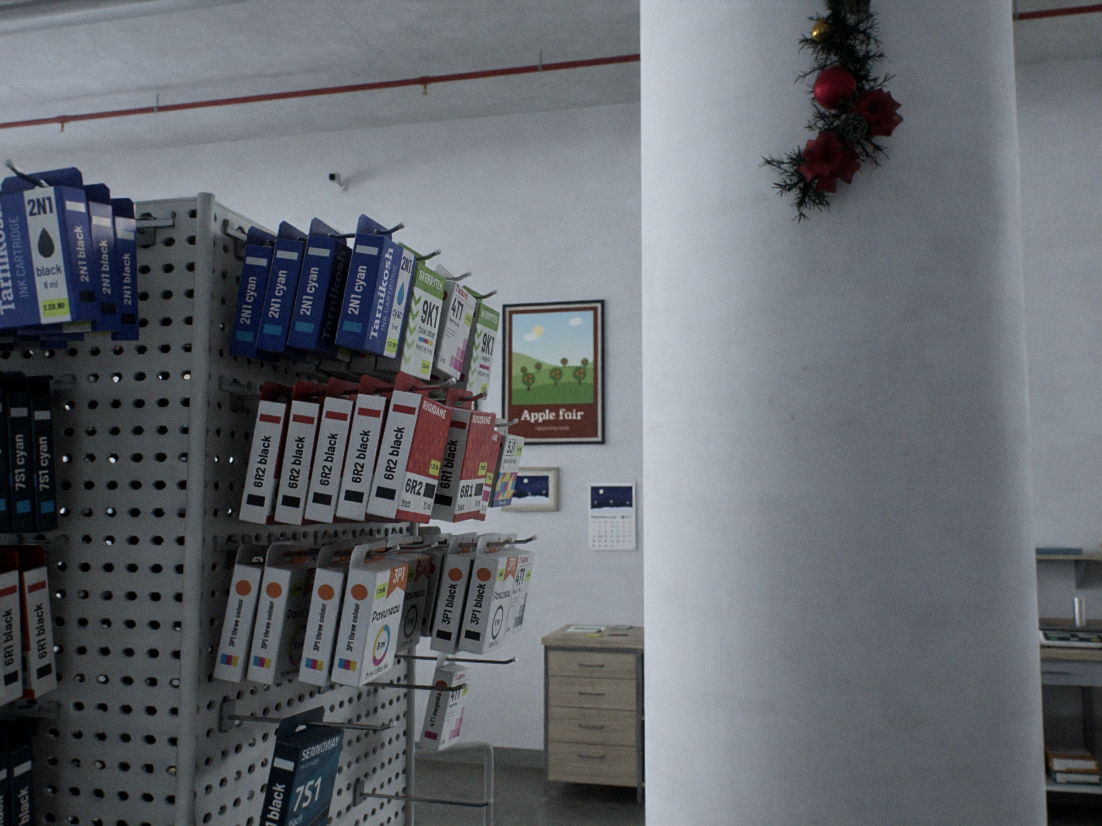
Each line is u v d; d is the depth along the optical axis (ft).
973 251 6.890
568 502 20.716
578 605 20.465
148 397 2.895
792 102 6.948
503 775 19.742
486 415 3.199
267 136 23.170
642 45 8.345
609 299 20.903
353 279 2.854
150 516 2.857
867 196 6.769
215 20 17.656
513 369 21.243
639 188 20.967
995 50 7.236
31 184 2.549
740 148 7.113
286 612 2.823
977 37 7.103
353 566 2.800
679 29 7.623
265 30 18.020
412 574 3.467
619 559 20.347
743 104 7.126
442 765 20.493
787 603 6.665
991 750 6.568
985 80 7.116
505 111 21.664
